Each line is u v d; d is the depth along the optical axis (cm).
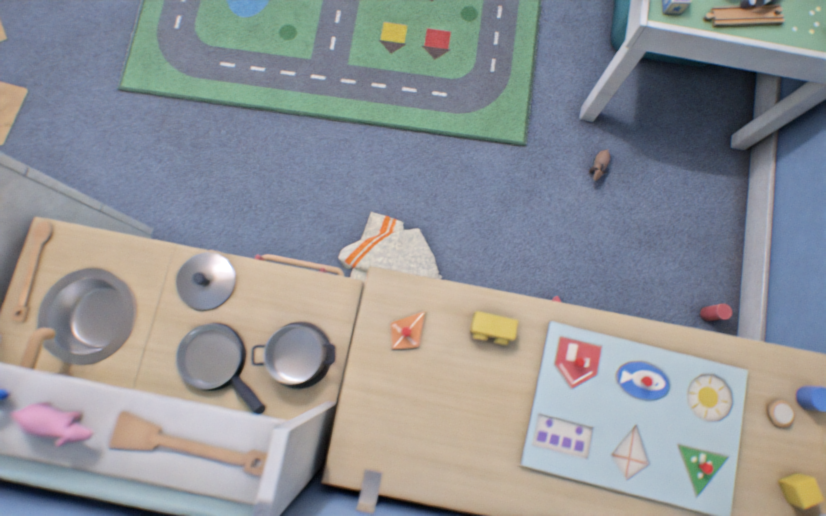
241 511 53.8
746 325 137.8
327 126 150.7
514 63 155.1
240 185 146.7
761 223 139.9
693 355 78.3
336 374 86.5
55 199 98.5
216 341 86.7
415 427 75.5
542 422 75.6
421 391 76.5
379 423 75.5
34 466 55.0
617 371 76.9
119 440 56.8
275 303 88.6
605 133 151.8
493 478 74.4
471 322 78.3
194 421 57.8
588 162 150.0
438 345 77.9
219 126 150.1
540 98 153.6
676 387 76.4
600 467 74.1
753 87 155.6
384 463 74.5
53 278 88.8
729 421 75.6
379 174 148.1
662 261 144.7
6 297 88.0
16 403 57.8
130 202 145.2
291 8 157.3
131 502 51.6
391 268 137.2
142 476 56.6
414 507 76.6
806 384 77.8
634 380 76.4
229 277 88.6
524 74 154.4
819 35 108.6
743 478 75.0
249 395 81.5
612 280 143.3
